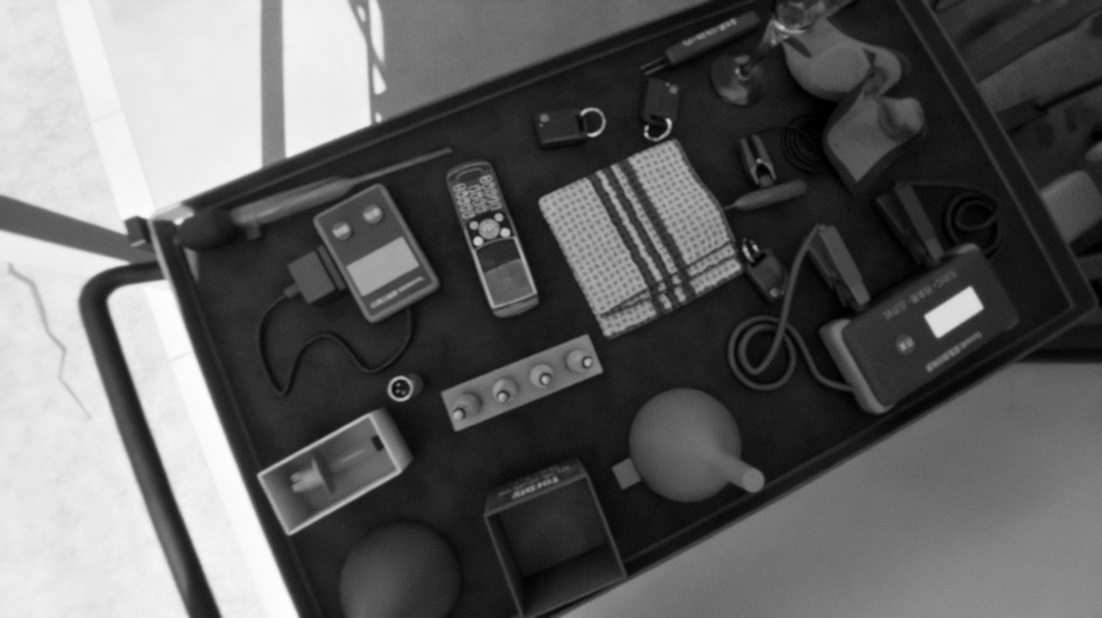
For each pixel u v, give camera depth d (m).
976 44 1.537
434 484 0.428
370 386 0.438
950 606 0.445
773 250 0.484
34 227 0.561
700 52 0.499
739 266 0.469
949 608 0.443
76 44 1.329
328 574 0.411
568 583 0.382
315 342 0.440
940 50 0.523
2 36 1.320
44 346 1.201
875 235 0.494
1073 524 0.462
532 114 0.488
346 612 0.384
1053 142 0.854
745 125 0.503
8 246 0.541
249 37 1.369
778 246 0.485
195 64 1.346
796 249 0.485
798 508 0.739
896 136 0.488
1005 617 0.405
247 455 0.416
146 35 1.349
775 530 0.711
